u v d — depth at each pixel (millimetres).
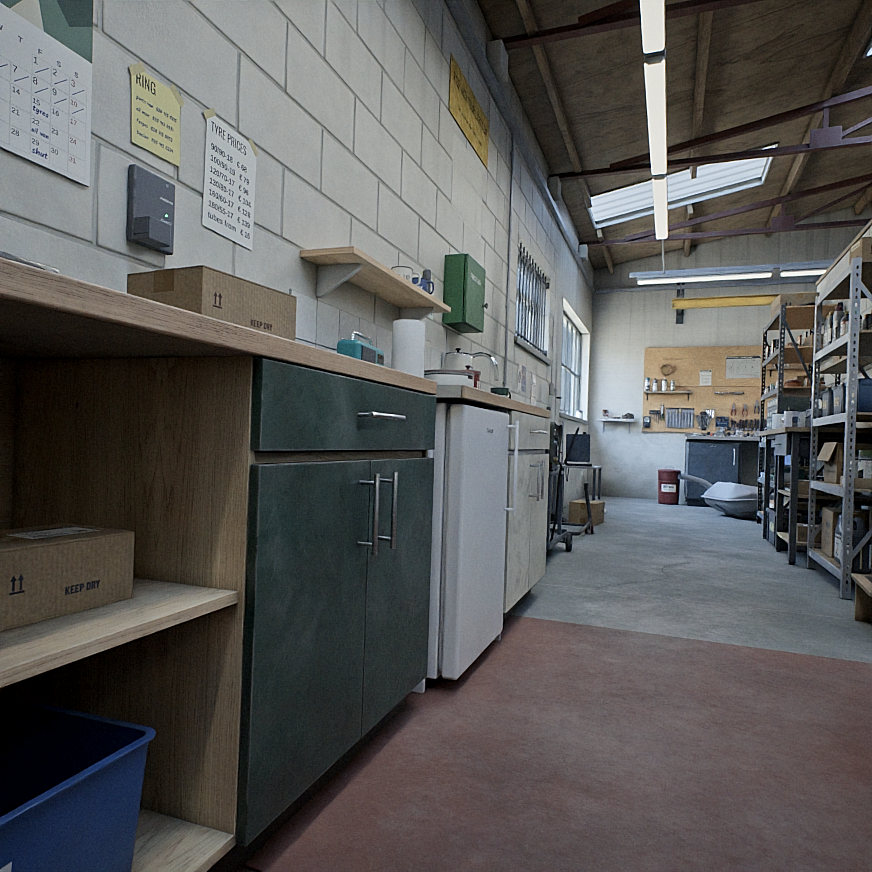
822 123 5659
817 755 1580
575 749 1559
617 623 2672
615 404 9311
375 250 2621
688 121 5537
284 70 1991
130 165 1432
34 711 995
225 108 1740
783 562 4288
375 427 1399
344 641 1295
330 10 2235
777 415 4808
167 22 1540
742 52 4672
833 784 1446
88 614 868
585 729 1670
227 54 1742
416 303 2742
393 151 2755
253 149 1849
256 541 1010
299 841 1174
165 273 1077
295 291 2062
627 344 9263
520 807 1305
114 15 1398
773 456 8593
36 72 1226
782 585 3552
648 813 1302
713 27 4345
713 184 7137
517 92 4750
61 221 1290
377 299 2654
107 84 1384
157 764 1070
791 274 7354
